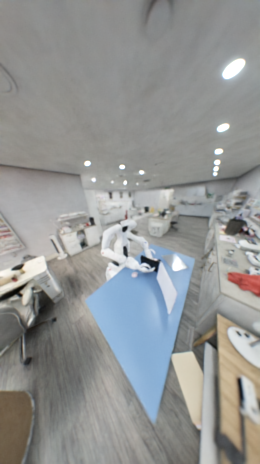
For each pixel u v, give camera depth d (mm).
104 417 670
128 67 479
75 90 566
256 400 340
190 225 4529
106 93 592
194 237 3288
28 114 701
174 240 3161
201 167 2487
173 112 759
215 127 967
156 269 977
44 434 631
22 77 493
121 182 4211
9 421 556
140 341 568
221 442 331
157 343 557
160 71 502
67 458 569
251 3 333
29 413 672
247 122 922
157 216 3786
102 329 630
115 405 707
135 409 689
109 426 643
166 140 1147
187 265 1143
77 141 1061
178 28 375
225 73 526
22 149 1154
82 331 1113
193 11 341
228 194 4600
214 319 842
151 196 8218
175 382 779
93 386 783
